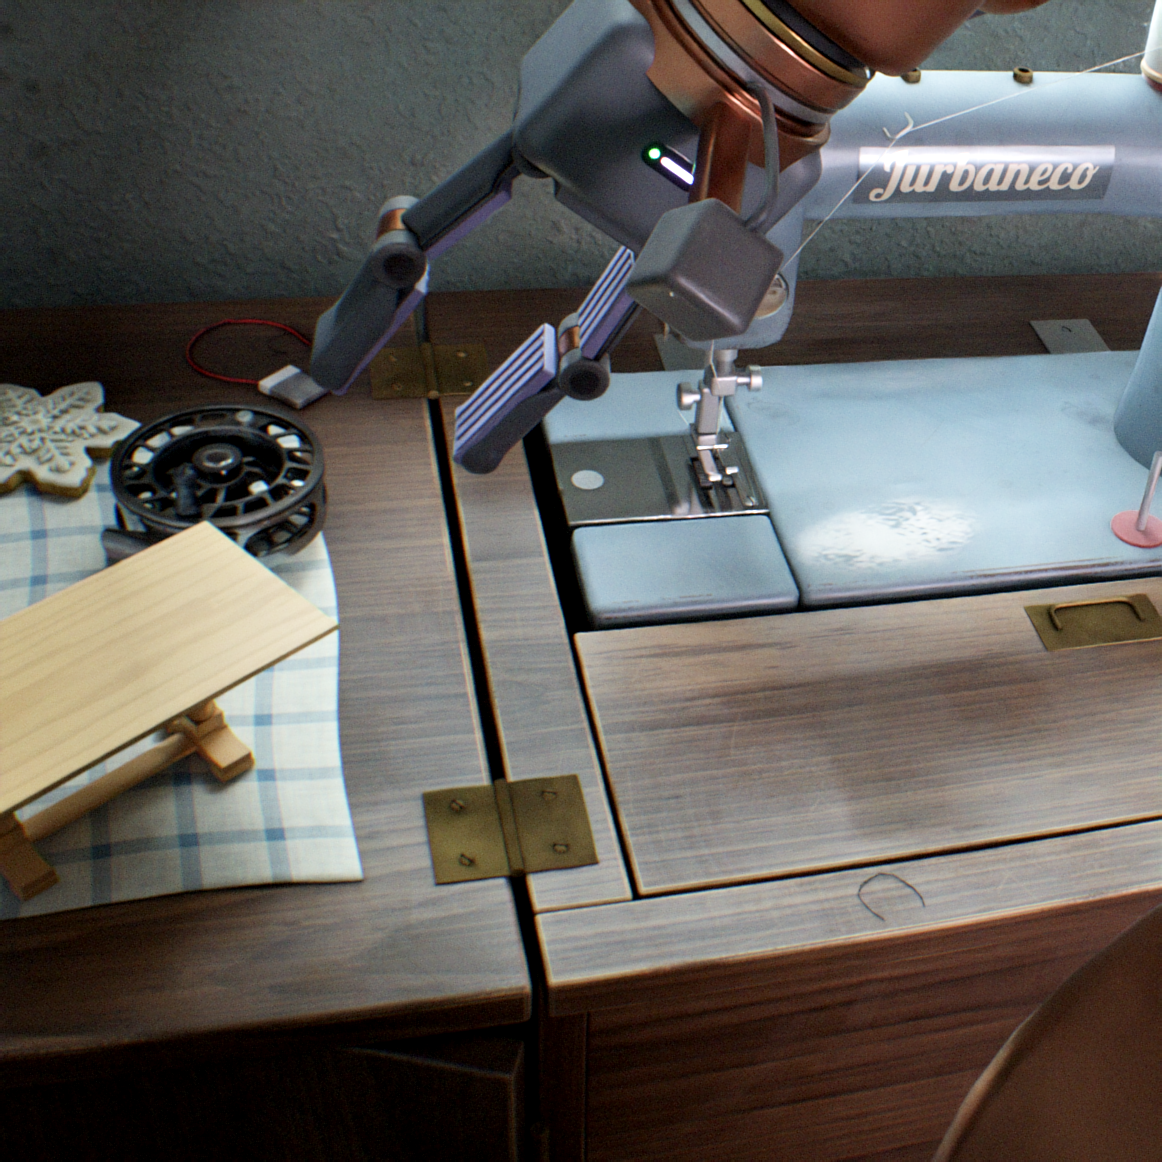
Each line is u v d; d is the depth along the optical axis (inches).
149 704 20.82
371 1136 22.12
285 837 22.54
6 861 20.67
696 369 34.22
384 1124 21.95
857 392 34.34
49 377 29.91
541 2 34.82
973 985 26.38
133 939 20.61
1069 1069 5.67
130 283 34.52
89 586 22.32
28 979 19.71
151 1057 19.66
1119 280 41.08
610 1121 25.01
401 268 18.20
